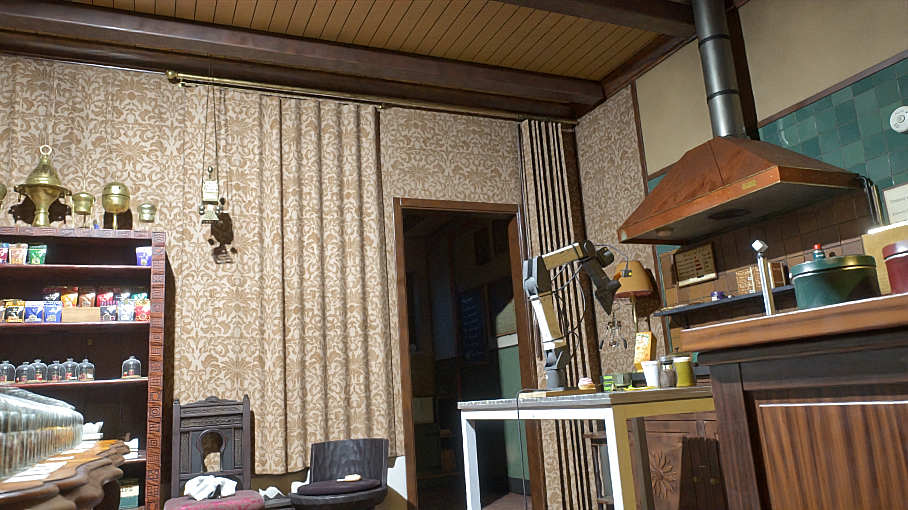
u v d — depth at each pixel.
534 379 4.599
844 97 3.206
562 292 4.805
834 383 0.977
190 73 4.137
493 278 6.436
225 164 4.080
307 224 4.212
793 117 3.458
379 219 4.397
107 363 3.621
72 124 3.813
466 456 2.842
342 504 3.346
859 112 3.136
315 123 4.323
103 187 3.819
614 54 4.475
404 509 4.105
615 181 4.773
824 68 3.311
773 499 1.070
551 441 4.484
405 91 4.684
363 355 4.146
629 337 4.595
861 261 1.063
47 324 3.284
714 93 3.654
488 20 3.966
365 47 4.145
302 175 4.269
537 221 4.856
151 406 3.383
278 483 3.853
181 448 3.583
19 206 3.630
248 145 4.163
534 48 4.324
